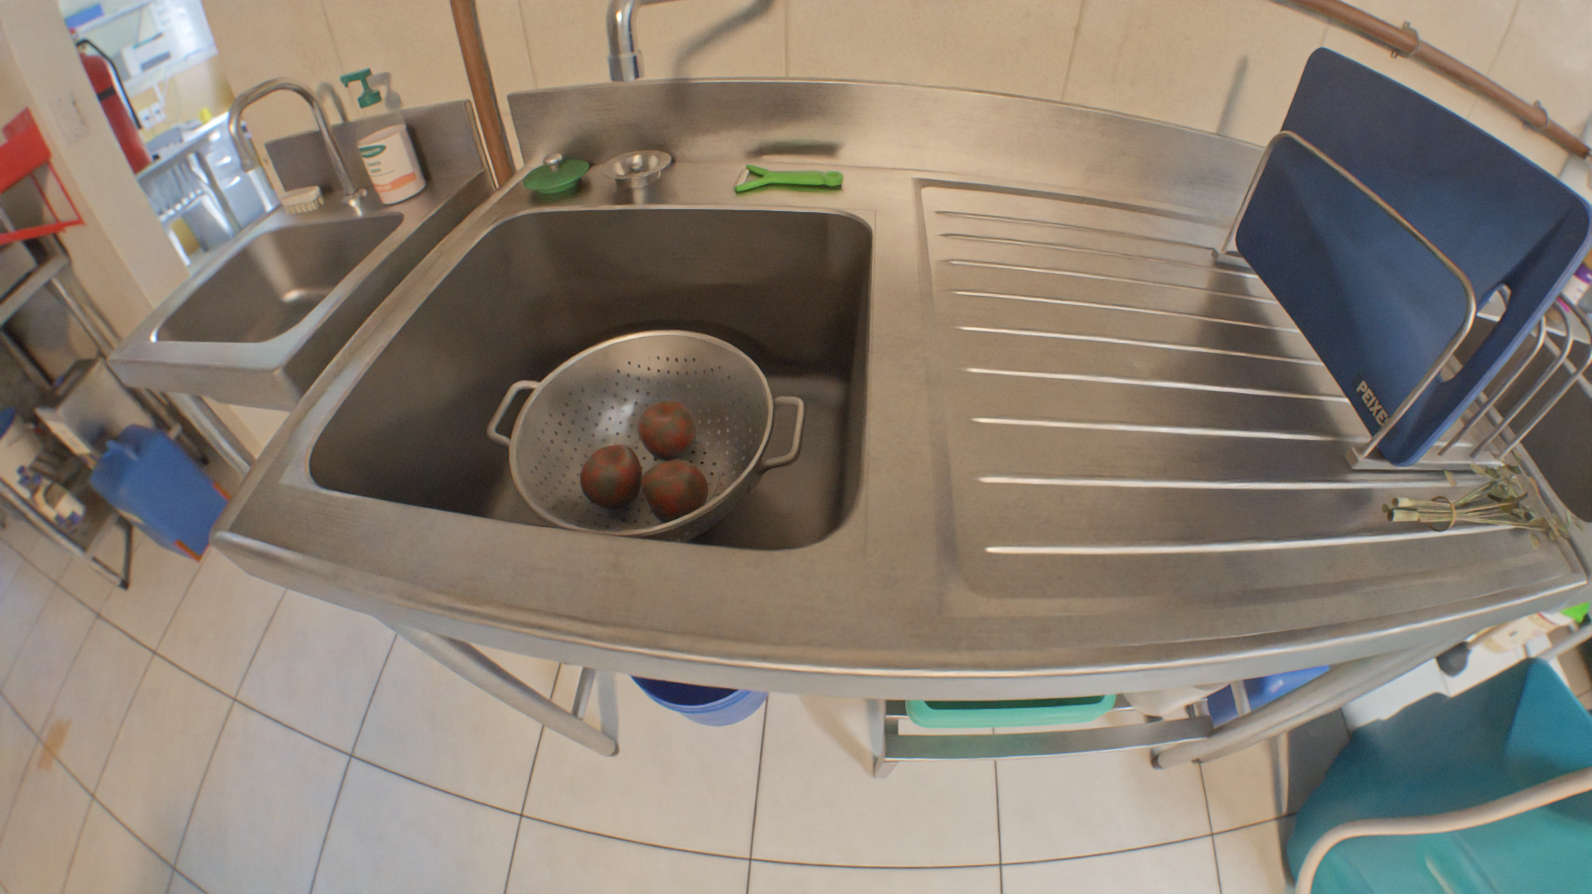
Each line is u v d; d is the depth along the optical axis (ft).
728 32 1.808
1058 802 2.901
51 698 1.786
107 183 1.998
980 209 1.972
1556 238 0.633
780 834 2.742
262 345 1.279
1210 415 1.294
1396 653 1.463
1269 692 2.651
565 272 2.044
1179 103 1.897
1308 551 1.014
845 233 1.908
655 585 0.910
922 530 1.021
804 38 1.829
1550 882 0.900
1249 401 1.341
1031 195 2.091
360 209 1.928
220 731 2.356
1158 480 1.132
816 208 1.873
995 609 0.918
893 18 1.768
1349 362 1.294
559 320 2.187
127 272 2.365
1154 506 1.095
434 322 1.522
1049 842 2.728
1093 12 1.689
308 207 1.957
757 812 2.823
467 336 1.697
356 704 2.833
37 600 2.269
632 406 2.088
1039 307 1.560
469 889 2.213
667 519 1.731
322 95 1.788
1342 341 1.323
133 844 1.477
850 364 2.218
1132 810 2.834
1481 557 0.977
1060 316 1.537
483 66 1.765
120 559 2.967
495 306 1.849
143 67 4.658
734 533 1.881
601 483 1.704
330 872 2.010
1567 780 0.921
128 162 2.275
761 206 1.870
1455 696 2.138
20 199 1.625
